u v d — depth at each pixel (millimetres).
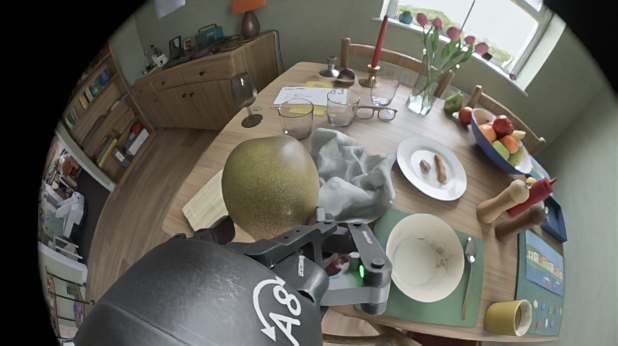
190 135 1315
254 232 137
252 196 121
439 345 570
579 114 318
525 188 279
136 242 943
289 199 131
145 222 1008
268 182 121
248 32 582
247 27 543
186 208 338
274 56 871
